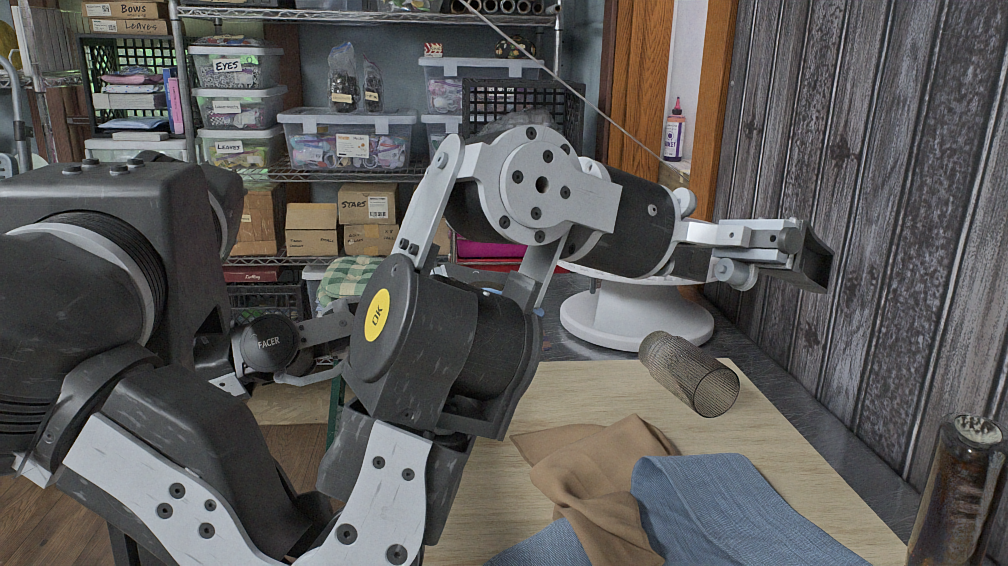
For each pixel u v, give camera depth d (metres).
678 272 0.471
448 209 0.343
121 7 2.200
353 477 0.319
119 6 2.199
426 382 0.317
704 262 0.478
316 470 2.261
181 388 0.356
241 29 2.604
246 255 2.356
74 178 0.449
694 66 2.103
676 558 0.613
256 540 0.334
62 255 0.379
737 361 1.029
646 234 0.358
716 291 1.293
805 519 0.672
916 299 0.753
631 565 0.596
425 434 0.327
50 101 2.563
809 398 0.922
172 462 0.329
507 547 0.629
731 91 1.220
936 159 0.721
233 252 2.344
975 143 0.669
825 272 0.401
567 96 2.108
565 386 0.936
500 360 0.333
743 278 0.348
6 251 0.352
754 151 1.137
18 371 0.318
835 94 0.901
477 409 0.358
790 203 1.022
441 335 0.310
